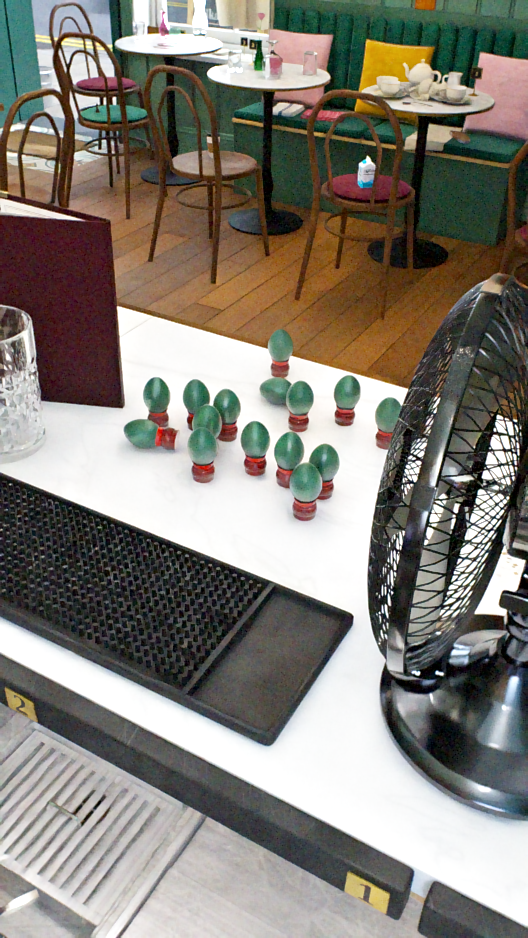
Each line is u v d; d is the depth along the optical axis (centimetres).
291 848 58.4
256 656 69.6
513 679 60.8
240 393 104.6
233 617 72.1
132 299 376.4
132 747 62.8
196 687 66.5
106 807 87.5
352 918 77.1
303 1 468.8
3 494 86.1
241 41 505.2
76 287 92.8
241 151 483.9
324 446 84.6
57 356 98.1
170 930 75.2
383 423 92.9
